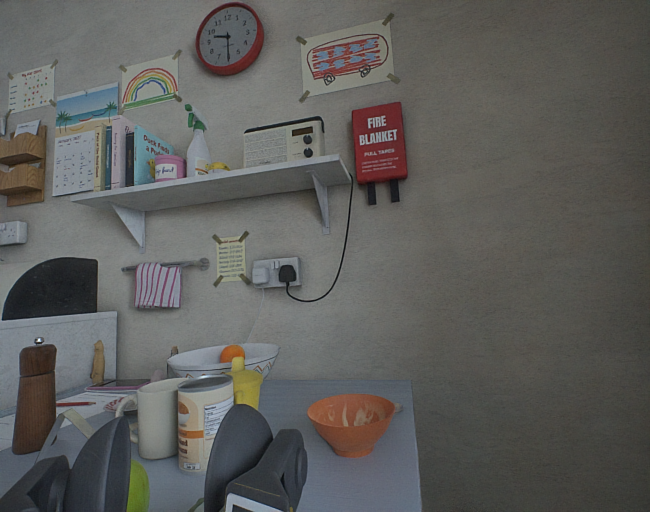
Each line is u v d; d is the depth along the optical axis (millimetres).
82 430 441
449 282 898
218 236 1079
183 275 1095
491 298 870
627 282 803
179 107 1166
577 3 891
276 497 75
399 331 916
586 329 813
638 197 815
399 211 949
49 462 98
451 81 950
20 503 78
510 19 928
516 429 827
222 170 924
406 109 973
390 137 934
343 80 1028
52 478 97
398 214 949
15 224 1248
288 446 100
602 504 771
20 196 1293
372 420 496
